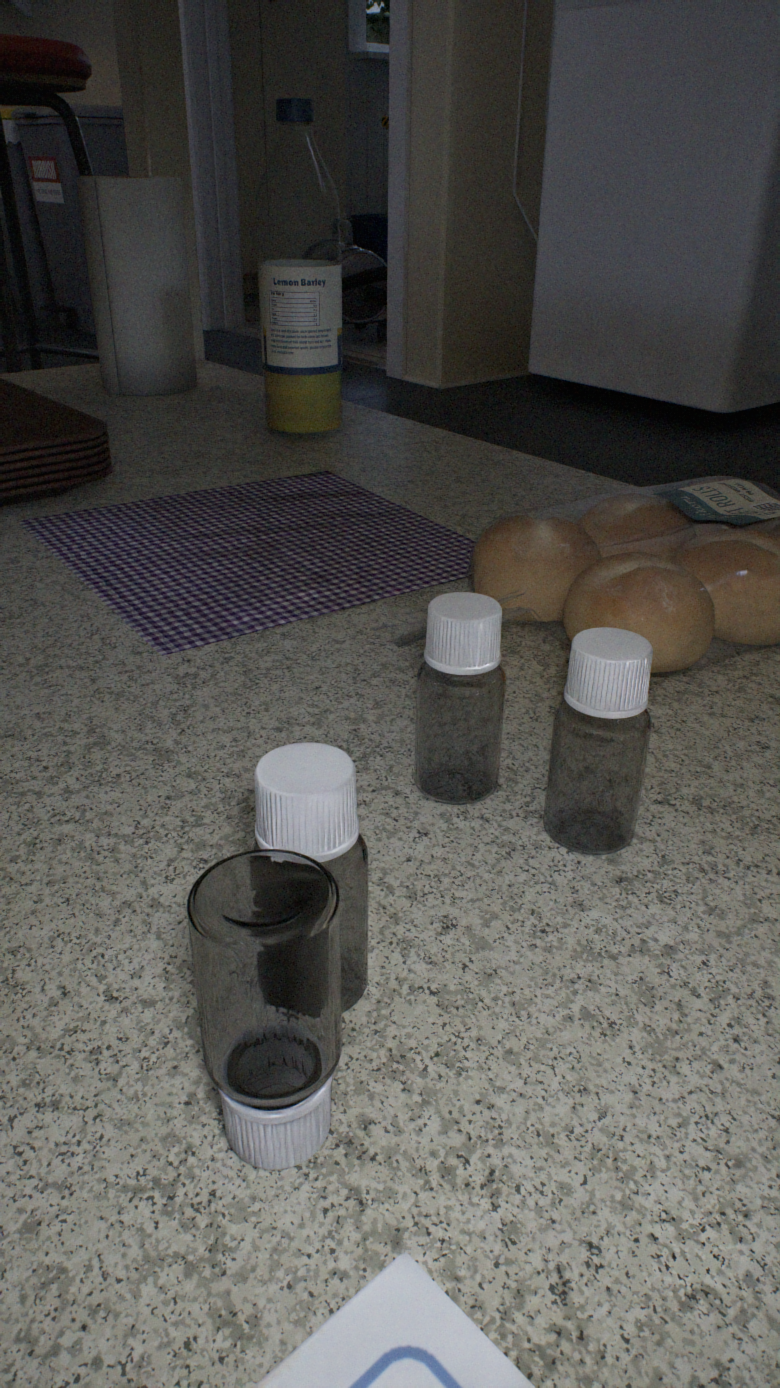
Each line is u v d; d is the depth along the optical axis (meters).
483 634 0.391
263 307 0.925
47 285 3.257
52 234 3.006
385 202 4.788
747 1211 0.263
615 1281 0.246
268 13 3.557
